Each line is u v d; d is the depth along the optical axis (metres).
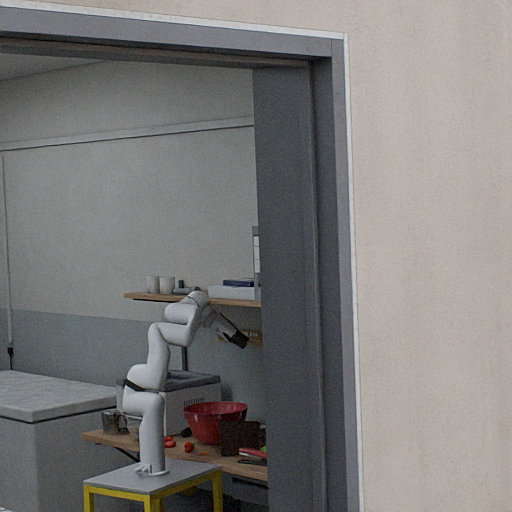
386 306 2.035
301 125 1.971
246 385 5.231
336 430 1.977
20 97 6.444
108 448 5.564
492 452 2.274
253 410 5.208
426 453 2.123
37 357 6.500
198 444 4.846
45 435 5.308
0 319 6.766
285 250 2.037
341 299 1.950
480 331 2.238
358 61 1.972
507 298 2.302
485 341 2.251
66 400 5.465
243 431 4.589
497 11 2.263
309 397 2.019
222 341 5.304
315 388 1.990
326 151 1.949
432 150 2.122
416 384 2.099
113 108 5.820
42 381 6.062
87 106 5.982
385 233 2.030
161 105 5.538
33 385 5.943
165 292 5.184
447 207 2.157
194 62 1.925
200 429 4.785
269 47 1.821
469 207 2.206
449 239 2.163
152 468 4.316
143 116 5.646
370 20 1.993
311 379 1.996
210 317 4.842
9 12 1.487
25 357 6.593
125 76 5.729
